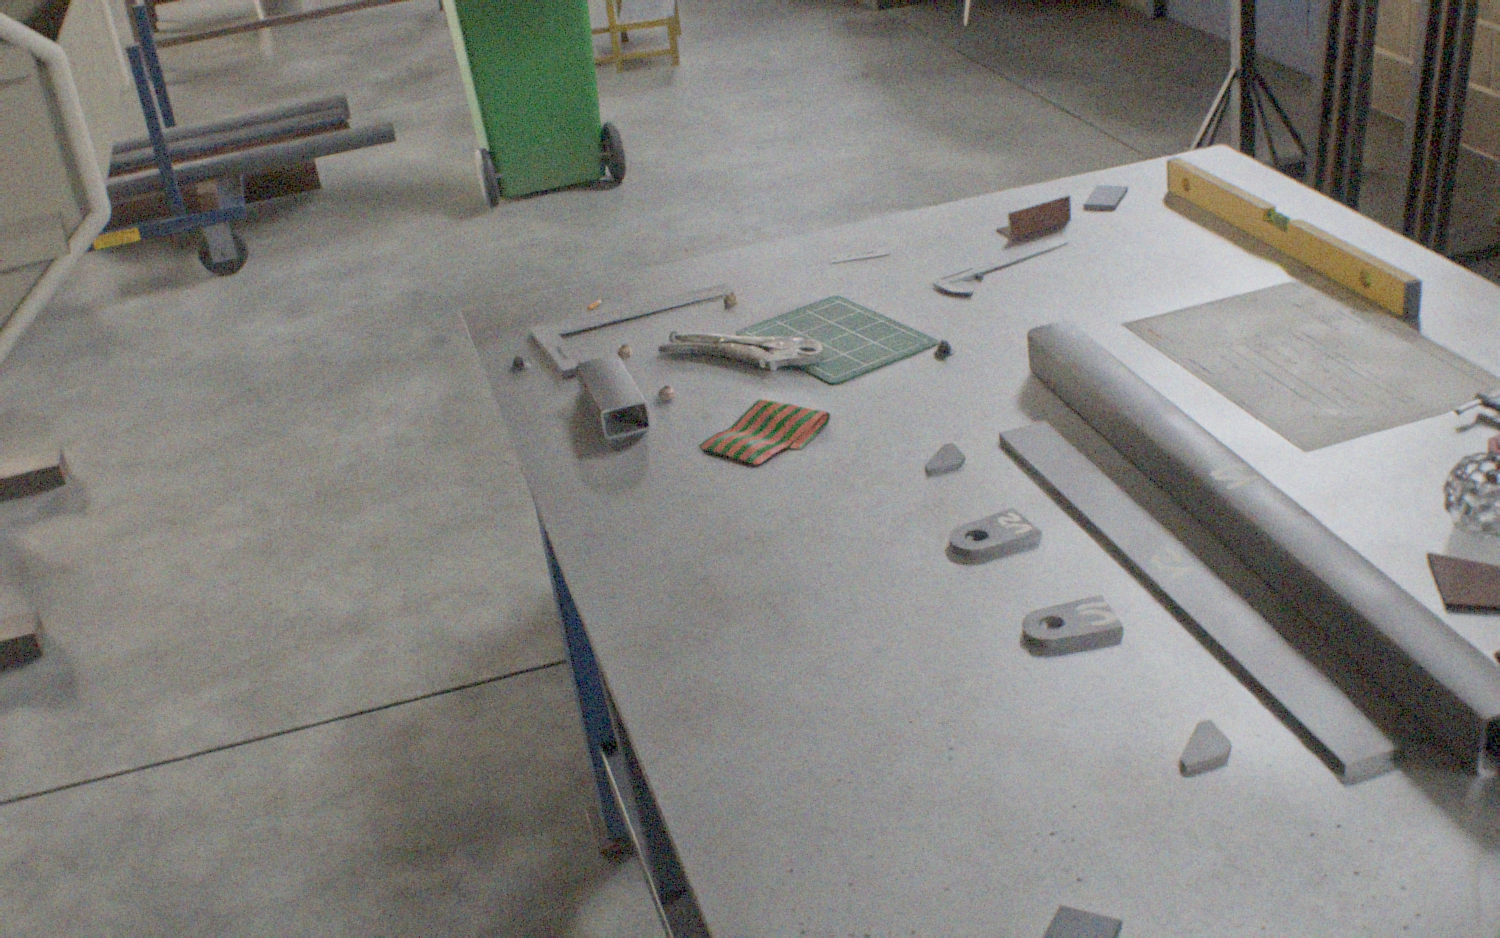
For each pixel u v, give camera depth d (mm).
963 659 1667
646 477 2076
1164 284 2389
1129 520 1834
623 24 7048
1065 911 1338
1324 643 1615
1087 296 2384
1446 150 4244
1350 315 2229
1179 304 2325
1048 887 1376
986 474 1980
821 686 1657
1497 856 1338
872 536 1890
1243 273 2390
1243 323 2247
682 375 2319
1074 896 1363
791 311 2457
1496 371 2047
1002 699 1603
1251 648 1606
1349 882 1336
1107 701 1580
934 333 2338
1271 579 1699
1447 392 2014
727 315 2480
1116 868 1385
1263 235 2475
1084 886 1372
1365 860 1355
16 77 3056
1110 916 1339
